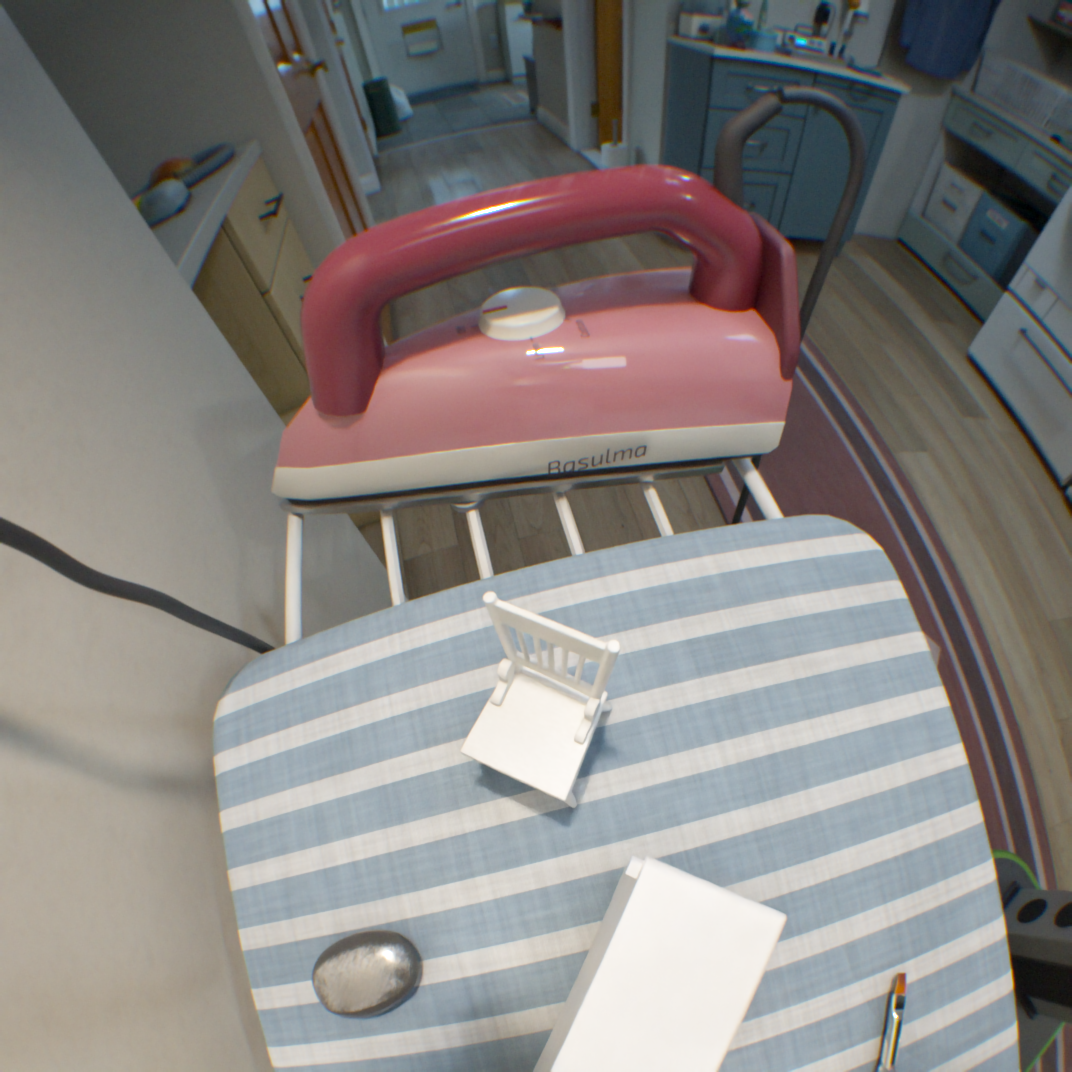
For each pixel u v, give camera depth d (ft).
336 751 0.734
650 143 3.523
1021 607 3.590
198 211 1.078
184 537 0.887
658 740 0.708
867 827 0.673
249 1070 0.757
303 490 0.778
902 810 0.673
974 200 2.935
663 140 3.333
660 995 0.424
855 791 0.681
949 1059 0.612
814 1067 0.630
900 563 3.686
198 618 0.601
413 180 5.339
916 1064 0.616
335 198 2.528
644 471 0.791
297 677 0.756
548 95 4.758
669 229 0.440
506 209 0.390
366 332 0.515
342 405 0.613
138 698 0.717
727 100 2.290
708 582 0.737
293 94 1.361
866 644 0.710
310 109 1.737
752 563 0.738
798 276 4.355
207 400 0.971
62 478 0.526
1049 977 2.029
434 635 0.750
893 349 4.105
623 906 0.476
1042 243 2.109
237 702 0.758
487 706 0.610
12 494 0.427
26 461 0.443
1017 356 3.320
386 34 4.475
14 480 0.426
